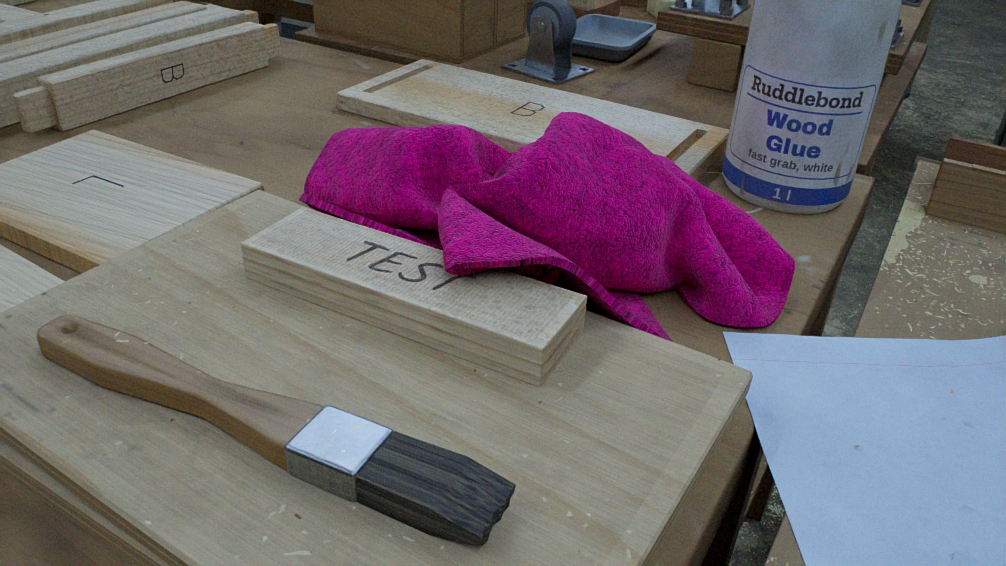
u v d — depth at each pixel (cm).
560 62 77.1
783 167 50.7
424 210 40.2
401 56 79.3
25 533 28.0
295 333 34.6
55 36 68.5
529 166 37.2
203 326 34.8
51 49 66.4
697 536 29.4
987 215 51.5
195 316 35.4
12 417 29.3
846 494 31.3
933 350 39.7
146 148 53.9
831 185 51.2
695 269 40.8
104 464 27.5
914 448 33.6
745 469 36.7
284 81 71.3
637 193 39.6
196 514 25.9
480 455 28.8
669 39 88.6
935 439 34.1
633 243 39.4
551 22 72.8
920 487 31.6
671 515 27.0
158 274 38.2
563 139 38.7
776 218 51.9
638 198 39.6
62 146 53.8
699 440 29.9
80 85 59.5
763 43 48.8
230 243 41.0
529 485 27.6
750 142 51.7
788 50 47.4
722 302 40.3
